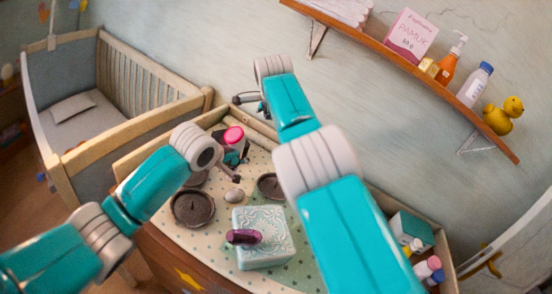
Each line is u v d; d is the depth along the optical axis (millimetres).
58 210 566
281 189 584
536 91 434
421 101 587
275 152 199
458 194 692
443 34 476
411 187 731
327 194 168
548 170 520
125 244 155
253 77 687
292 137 237
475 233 753
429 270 490
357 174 188
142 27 681
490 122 447
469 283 645
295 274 409
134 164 374
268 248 362
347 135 703
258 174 604
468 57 481
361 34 401
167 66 750
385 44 437
